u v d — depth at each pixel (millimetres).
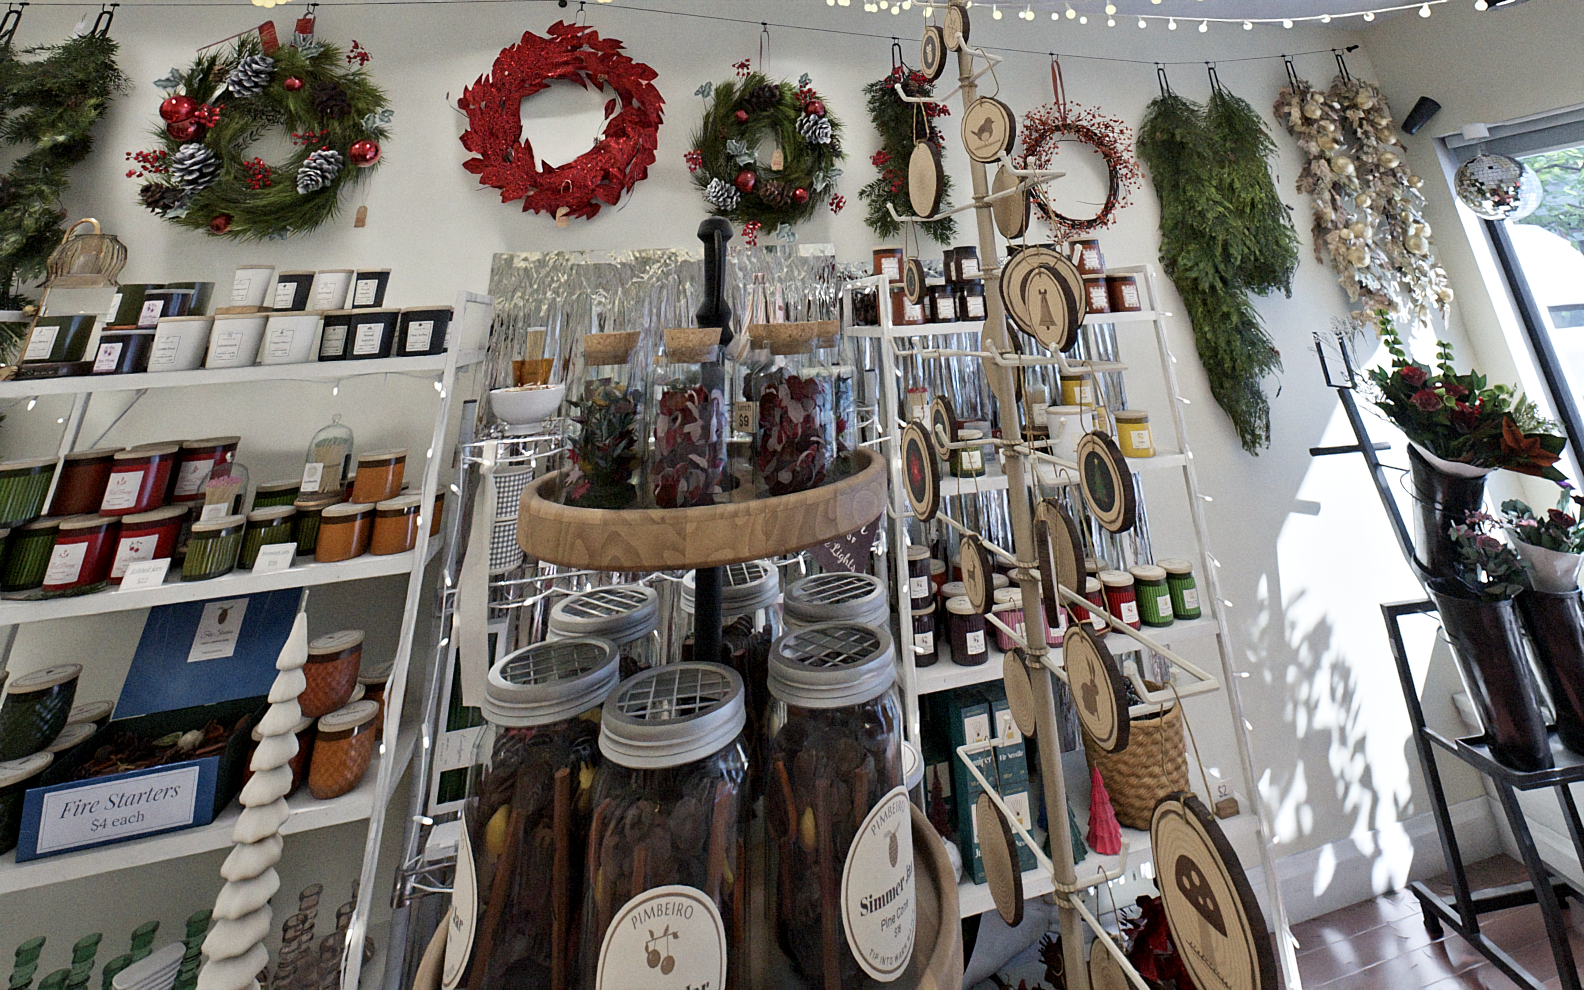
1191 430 2225
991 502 1984
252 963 425
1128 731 423
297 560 1323
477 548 1357
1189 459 1791
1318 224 2613
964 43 658
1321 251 2594
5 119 1757
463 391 1784
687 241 2057
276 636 1382
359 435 1698
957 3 712
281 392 1692
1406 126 2762
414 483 1690
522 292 1893
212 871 1386
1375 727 2030
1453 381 1934
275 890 444
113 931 1328
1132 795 1525
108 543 1274
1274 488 2222
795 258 2109
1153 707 483
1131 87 2672
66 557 1237
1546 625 1707
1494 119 2595
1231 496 2178
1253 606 2071
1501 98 2577
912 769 648
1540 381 2487
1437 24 2801
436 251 1886
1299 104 2798
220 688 1326
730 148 2064
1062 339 500
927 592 1581
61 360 1319
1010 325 696
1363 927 1771
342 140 1840
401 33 2074
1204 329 2289
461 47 2103
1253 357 2215
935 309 1796
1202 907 356
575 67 2033
